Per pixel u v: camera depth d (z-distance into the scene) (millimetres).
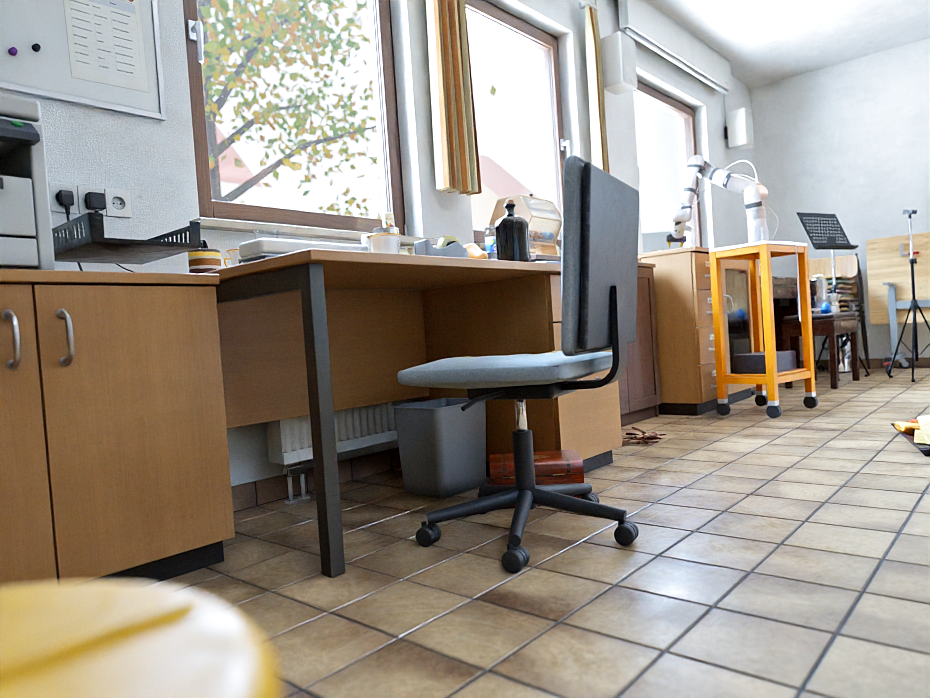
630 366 3438
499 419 2379
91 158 1893
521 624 1202
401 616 1272
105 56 1918
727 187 3689
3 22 1732
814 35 5129
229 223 2142
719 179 3704
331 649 1155
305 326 1505
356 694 1002
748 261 4218
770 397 3357
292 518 2050
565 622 1198
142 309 1507
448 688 1001
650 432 2989
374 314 2406
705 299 3668
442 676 1037
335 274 1780
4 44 1732
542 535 1712
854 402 3737
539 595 1327
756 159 6244
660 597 1279
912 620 1116
